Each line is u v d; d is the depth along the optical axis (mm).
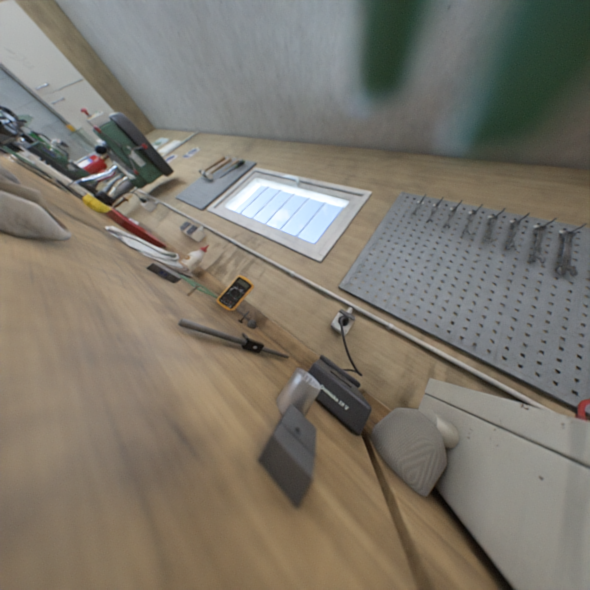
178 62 1249
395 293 533
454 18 535
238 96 1191
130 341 120
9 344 72
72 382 74
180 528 56
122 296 170
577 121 555
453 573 118
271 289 659
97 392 77
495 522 155
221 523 64
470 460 201
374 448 242
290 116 1092
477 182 697
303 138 1164
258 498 80
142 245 454
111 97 1917
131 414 78
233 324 374
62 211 309
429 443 217
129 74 1690
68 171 895
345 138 1008
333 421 233
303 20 723
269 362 290
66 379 74
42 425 57
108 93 1890
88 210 497
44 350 78
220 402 123
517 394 367
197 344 180
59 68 1500
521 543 135
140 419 78
